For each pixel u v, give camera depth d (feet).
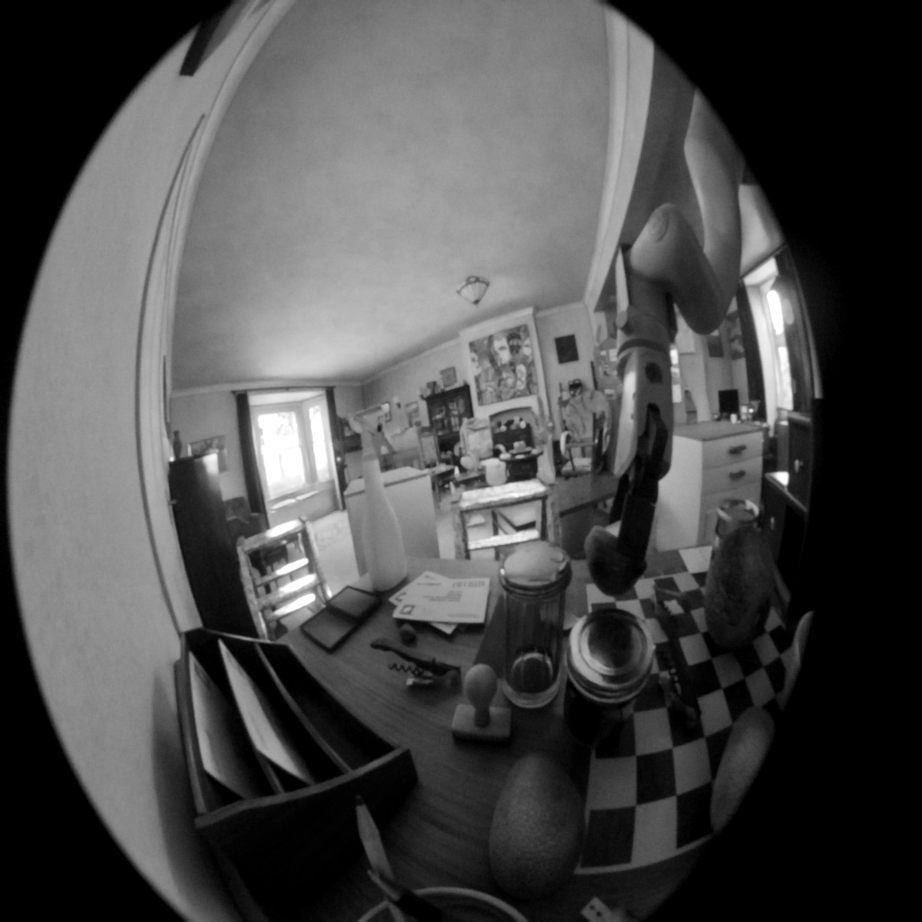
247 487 12.123
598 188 3.403
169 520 2.433
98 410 0.246
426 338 15.091
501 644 0.959
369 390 21.290
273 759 0.303
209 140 1.133
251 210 3.241
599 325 9.401
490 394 14.443
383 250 6.515
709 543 0.695
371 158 3.284
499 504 2.899
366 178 3.781
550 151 2.887
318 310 8.739
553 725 0.533
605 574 0.547
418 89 1.881
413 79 1.673
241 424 11.945
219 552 3.823
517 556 0.684
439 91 1.931
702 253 0.209
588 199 3.957
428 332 14.183
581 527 5.755
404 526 5.588
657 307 0.462
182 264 3.113
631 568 0.490
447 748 0.589
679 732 0.213
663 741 0.240
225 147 1.511
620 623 0.485
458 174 4.006
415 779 0.491
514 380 13.445
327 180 3.495
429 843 0.316
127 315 0.441
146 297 0.727
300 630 1.310
